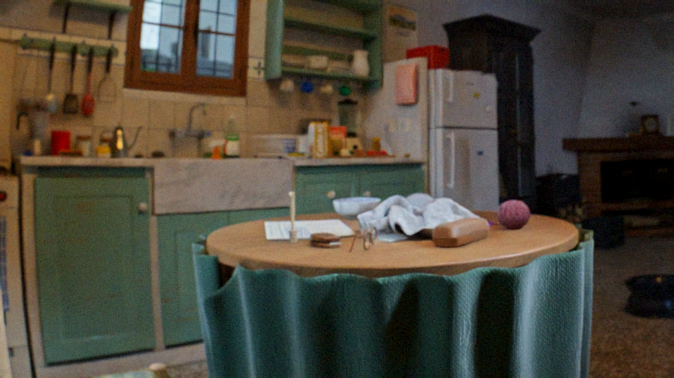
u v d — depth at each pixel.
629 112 6.072
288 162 2.604
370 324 0.861
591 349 2.396
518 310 0.938
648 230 5.574
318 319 0.861
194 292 2.154
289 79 3.274
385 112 3.586
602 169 6.059
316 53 3.430
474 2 4.762
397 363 0.869
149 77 2.613
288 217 1.566
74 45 2.292
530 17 5.421
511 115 4.326
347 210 1.527
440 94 3.400
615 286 3.552
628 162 6.380
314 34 3.457
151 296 2.003
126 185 1.987
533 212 4.442
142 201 2.032
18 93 2.075
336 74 3.326
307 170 2.706
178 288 2.107
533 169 4.495
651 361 2.197
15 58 2.026
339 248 1.062
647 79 6.259
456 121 3.480
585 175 5.781
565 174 5.296
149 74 2.614
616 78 6.226
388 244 1.116
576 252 1.065
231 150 2.855
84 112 2.296
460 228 1.085
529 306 0.985
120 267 1.922
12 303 1.518
